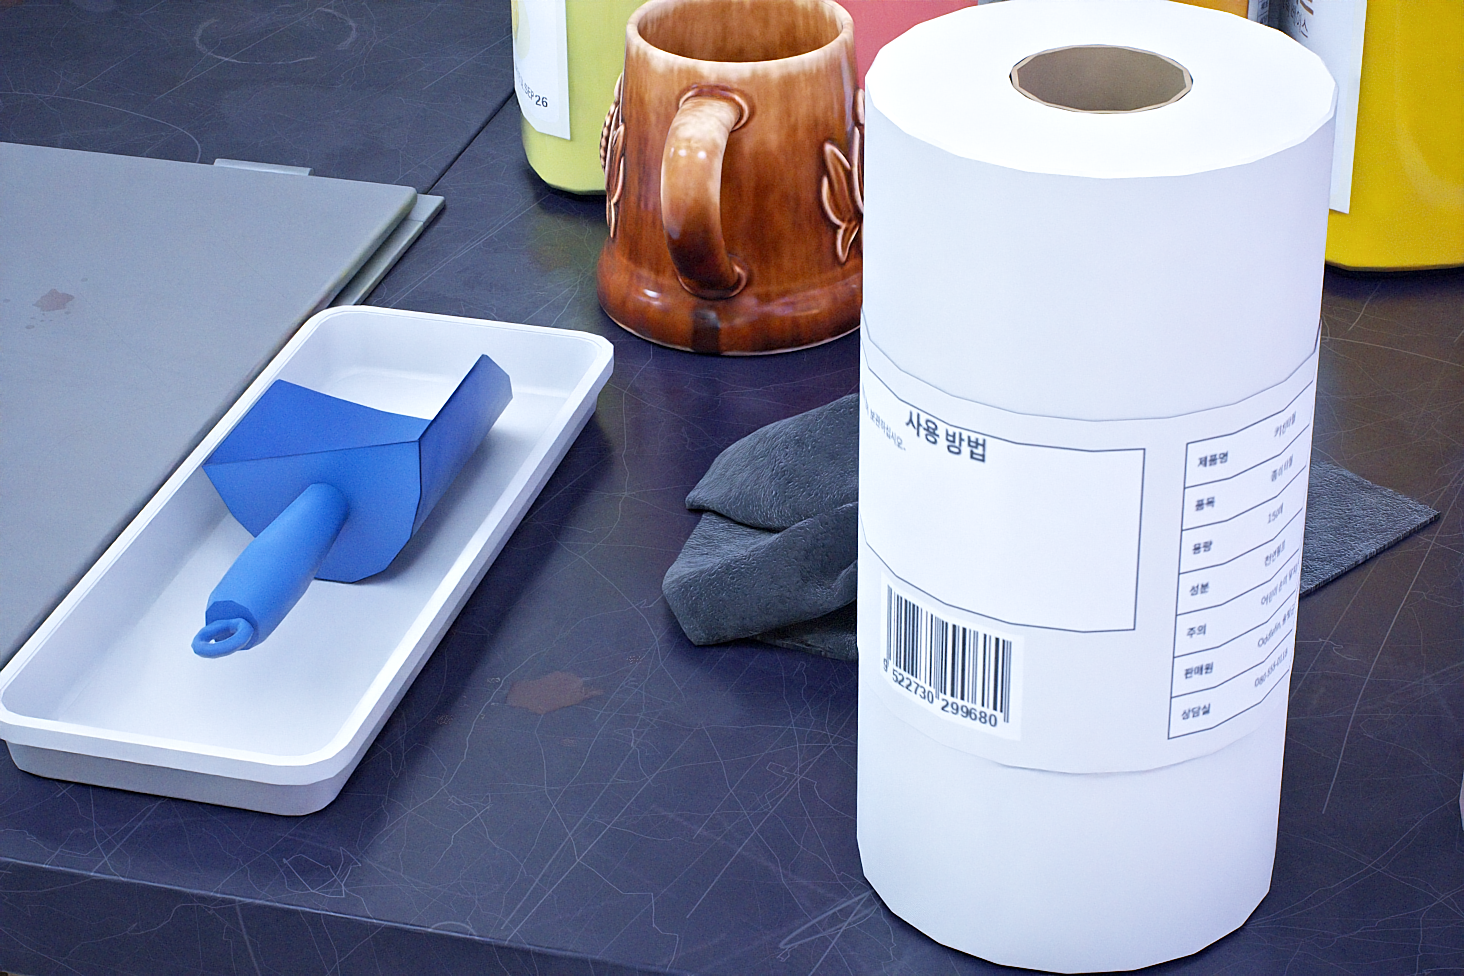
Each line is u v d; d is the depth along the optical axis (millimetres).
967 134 787
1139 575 817
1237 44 834
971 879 870
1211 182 771
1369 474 1109
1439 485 1102
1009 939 873
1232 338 794
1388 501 1090
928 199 791
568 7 1262
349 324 1174
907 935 891
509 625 1031
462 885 913
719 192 1128
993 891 868
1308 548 1063
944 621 838
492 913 902
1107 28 844
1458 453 1122
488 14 1483
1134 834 854
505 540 1069
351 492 1032
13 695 965
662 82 1160
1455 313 1214
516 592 1048
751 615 1010
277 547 994
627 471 1116
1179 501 809
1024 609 824
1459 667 1005
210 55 1444
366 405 1155
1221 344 793
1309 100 803
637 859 923
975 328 796
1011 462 806
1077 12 855
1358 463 1116
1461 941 887
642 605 1041
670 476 1113
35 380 1148
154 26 1474
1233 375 799
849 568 1008
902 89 811
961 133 787
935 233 793
